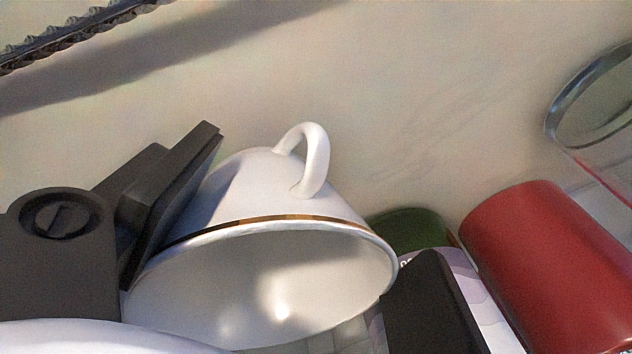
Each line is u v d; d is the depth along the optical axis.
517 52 0.123
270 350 0.278
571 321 0.147
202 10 0.089
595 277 0.149
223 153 0.128
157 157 0.069
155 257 0.067
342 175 0.155
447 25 0.108
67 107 0.101
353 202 0.174
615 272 0.148
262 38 0.098
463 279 0.149
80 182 0.124
